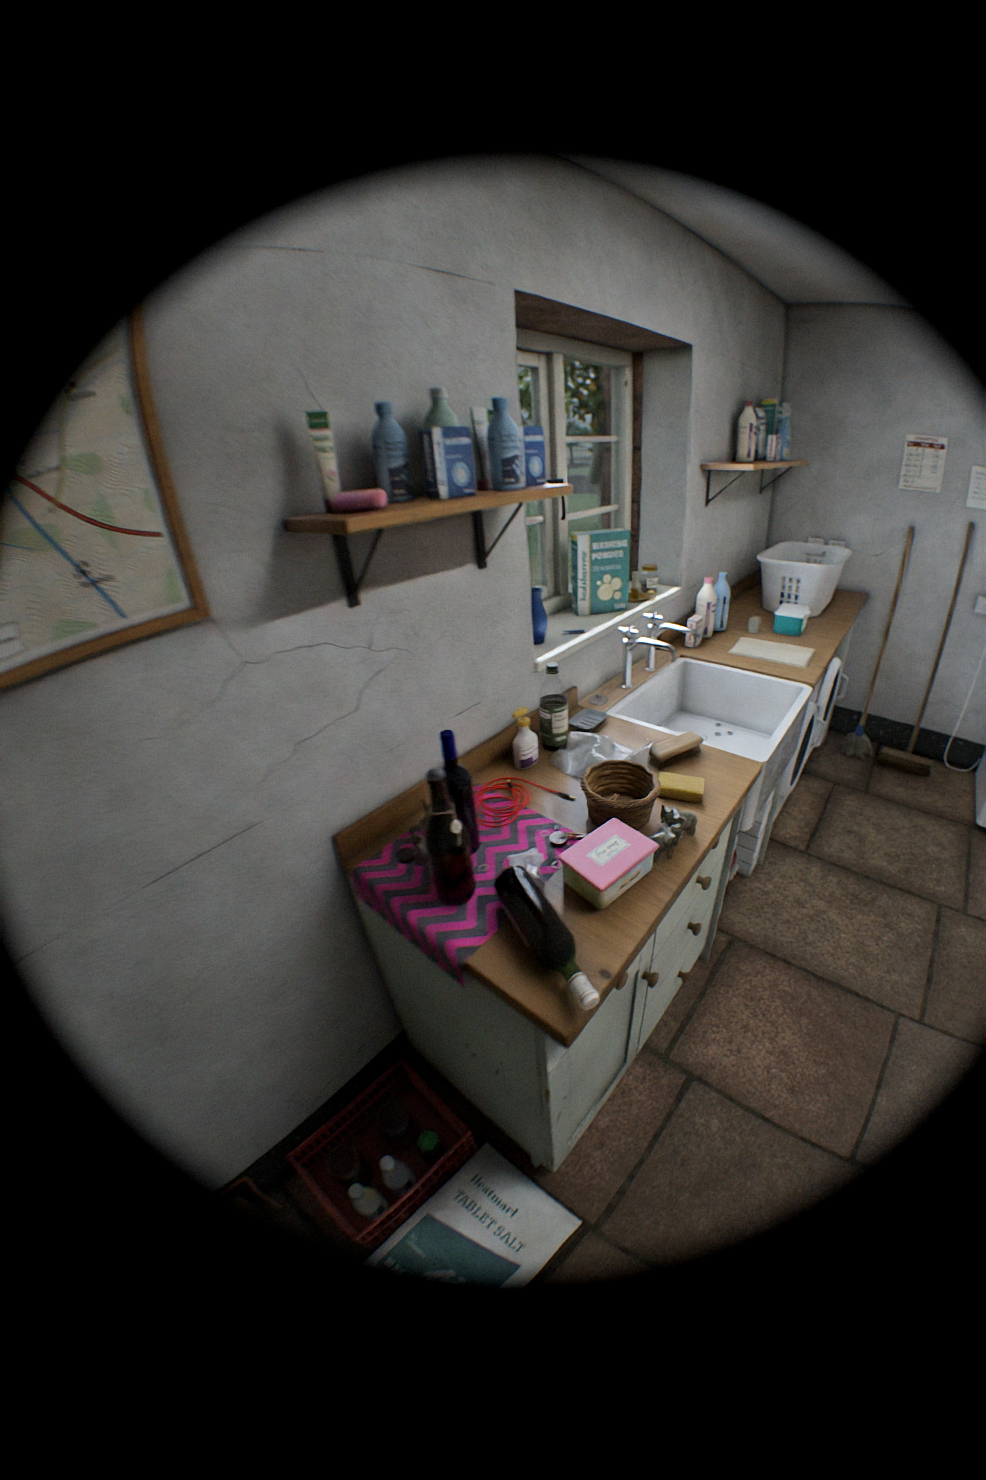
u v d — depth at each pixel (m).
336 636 0.941
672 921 1.222
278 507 0.788
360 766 1.068
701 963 1.769
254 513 0.760
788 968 1.711
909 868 2.053
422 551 1.039
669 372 1.758
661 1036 1.543
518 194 0.924
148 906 0.785
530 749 1.332
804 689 1.697
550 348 1.474
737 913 1.951
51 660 0.583
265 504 0.770
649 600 1.948
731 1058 1.454
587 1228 1.082
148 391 0.577
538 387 1.528
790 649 1.971
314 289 0.708
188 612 0.710
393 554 0.986
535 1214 1.067
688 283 1.532
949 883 1.946
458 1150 1.184
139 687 0.698
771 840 2.302
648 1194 1.143
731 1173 1.162
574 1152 1.259
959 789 2.484
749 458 2.101
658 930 1.139
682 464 1.881
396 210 0.750
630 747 1.421
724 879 1.558
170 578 0.685
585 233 1.111
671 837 1.000
